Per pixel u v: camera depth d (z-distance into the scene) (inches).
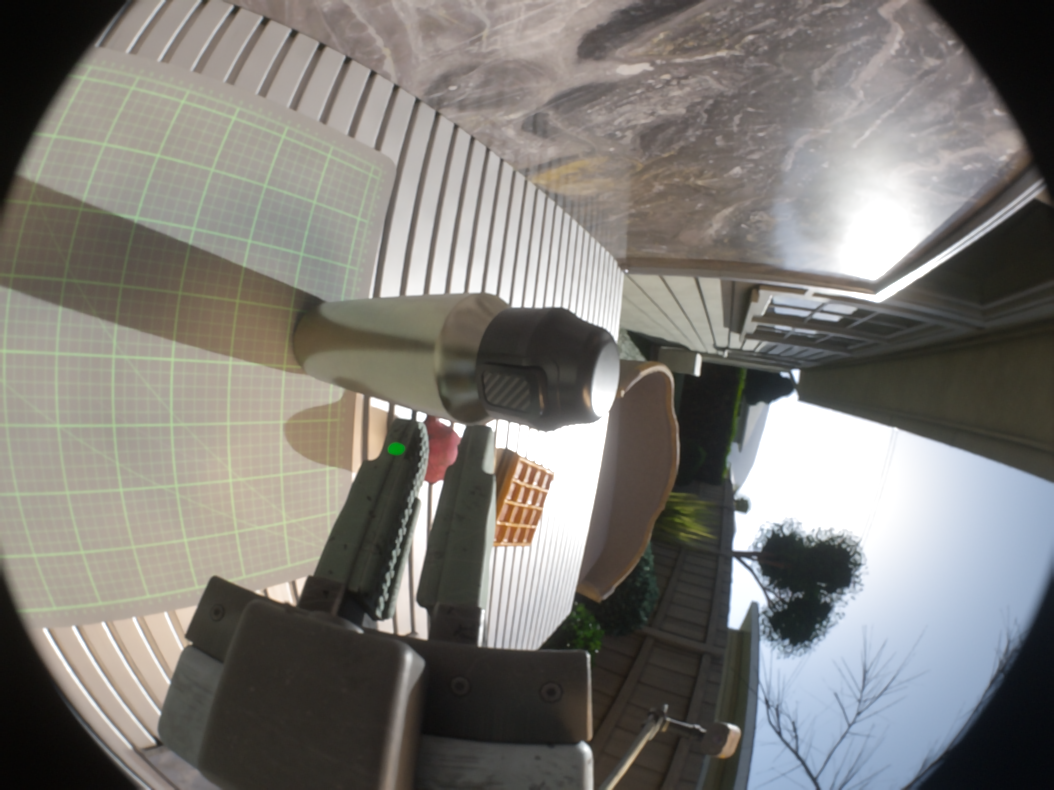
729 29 5.92
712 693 77.46
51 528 2.93
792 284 27.39
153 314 6.01
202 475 7.80
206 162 6.12
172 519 6.79
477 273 17.79
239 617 2.02
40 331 2.83
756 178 14.23
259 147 7.39
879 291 21.63
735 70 7.65
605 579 77.52
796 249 21.15
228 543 8.50
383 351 6.89
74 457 3.99
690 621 117.58
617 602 94.88
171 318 6.53
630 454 80.70
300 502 11.04
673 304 73.67
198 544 7.52
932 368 43.94
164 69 3.46
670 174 16.48
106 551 4.57
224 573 8.24
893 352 61.35
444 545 3.43
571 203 22.91
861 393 86.99
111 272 4.58
